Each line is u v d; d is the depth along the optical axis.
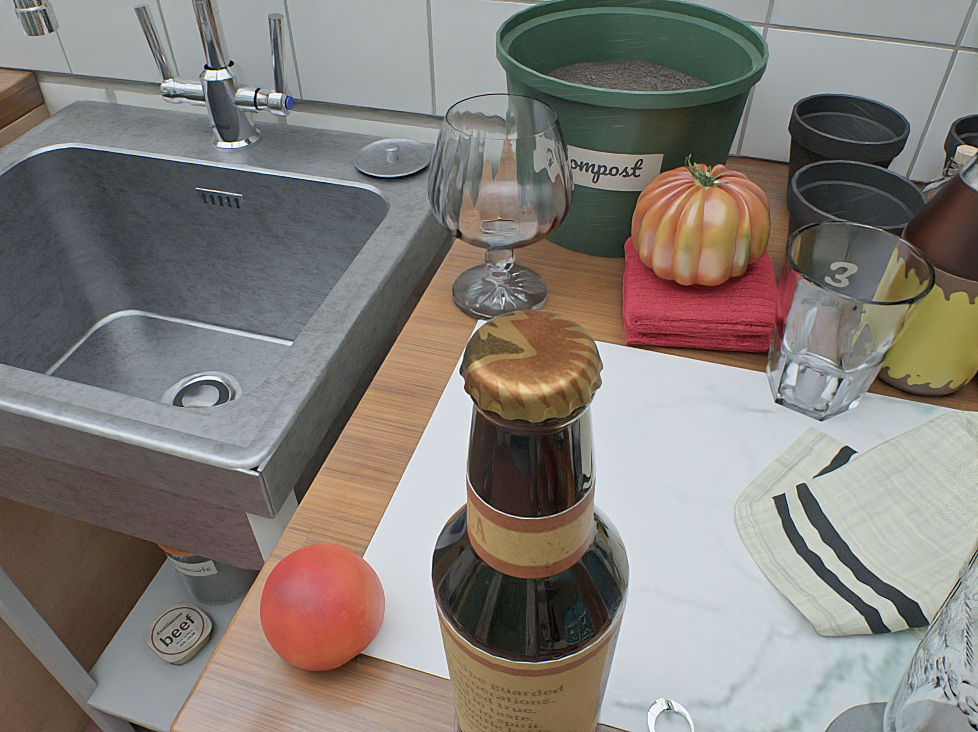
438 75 0.745
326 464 0.448
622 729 0.335
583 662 0.224
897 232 0.483
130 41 0.820
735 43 0.583
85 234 0.882
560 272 0.583
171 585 1.217
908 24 0.595
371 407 0.481
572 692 0.237
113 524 0.707
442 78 0.745
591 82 0.630
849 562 0.386
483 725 0.264
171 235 0.861
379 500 0.429
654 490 0.430
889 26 0.600
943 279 0.425
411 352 0.518
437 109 0.769
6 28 0.856
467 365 0.171
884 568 0.380
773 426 0.464
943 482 0.405
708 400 0.481
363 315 0.598
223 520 0.629
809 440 0.451
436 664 0.358
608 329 0.534
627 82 0.623
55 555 1.087
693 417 0.471
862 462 0.424
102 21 0.813
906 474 0.417
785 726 0.334
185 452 0.495
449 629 0.228
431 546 0.405
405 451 0.455
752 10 0.623
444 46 0.723
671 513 0.419
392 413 0.477
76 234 0.877
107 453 0.524
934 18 0.587
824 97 0.626
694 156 0.537
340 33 0.745
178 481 0.519
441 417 0.473
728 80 0.597
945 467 0.408
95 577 1.182
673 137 0.517
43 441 0.541
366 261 0.648
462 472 0.441
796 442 0.451
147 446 0.502
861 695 0.343
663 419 0.470
